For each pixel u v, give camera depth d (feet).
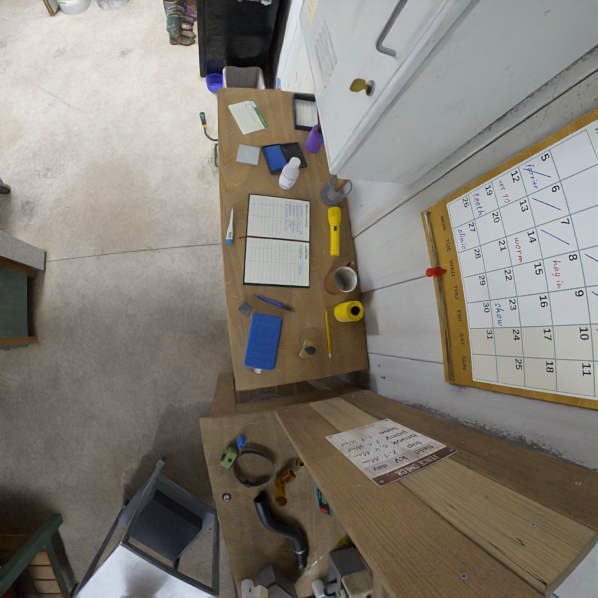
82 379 4.580
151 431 4.813
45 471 4.047
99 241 4.993
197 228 5.562
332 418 2.271
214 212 5.693
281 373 2.718
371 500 1.079
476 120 1.192
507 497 0.847
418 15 0.750
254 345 2.578
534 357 1.113
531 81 0.865
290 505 2.608
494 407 1.390
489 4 0.566
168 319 5.201
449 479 1.099
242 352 2.650
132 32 5.655
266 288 2.788
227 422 2.582
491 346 1.386
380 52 0.929
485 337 1.429
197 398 5.146
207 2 3.925
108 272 4.982
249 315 2.607
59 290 4.654
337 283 2.962
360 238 2.939
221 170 2.819
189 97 5.859
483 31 0.669
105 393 4.674
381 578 0.653
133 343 4.959
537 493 0.800
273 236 2.839
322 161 3.144
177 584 2.346
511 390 1.247
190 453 4.947
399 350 2.396
